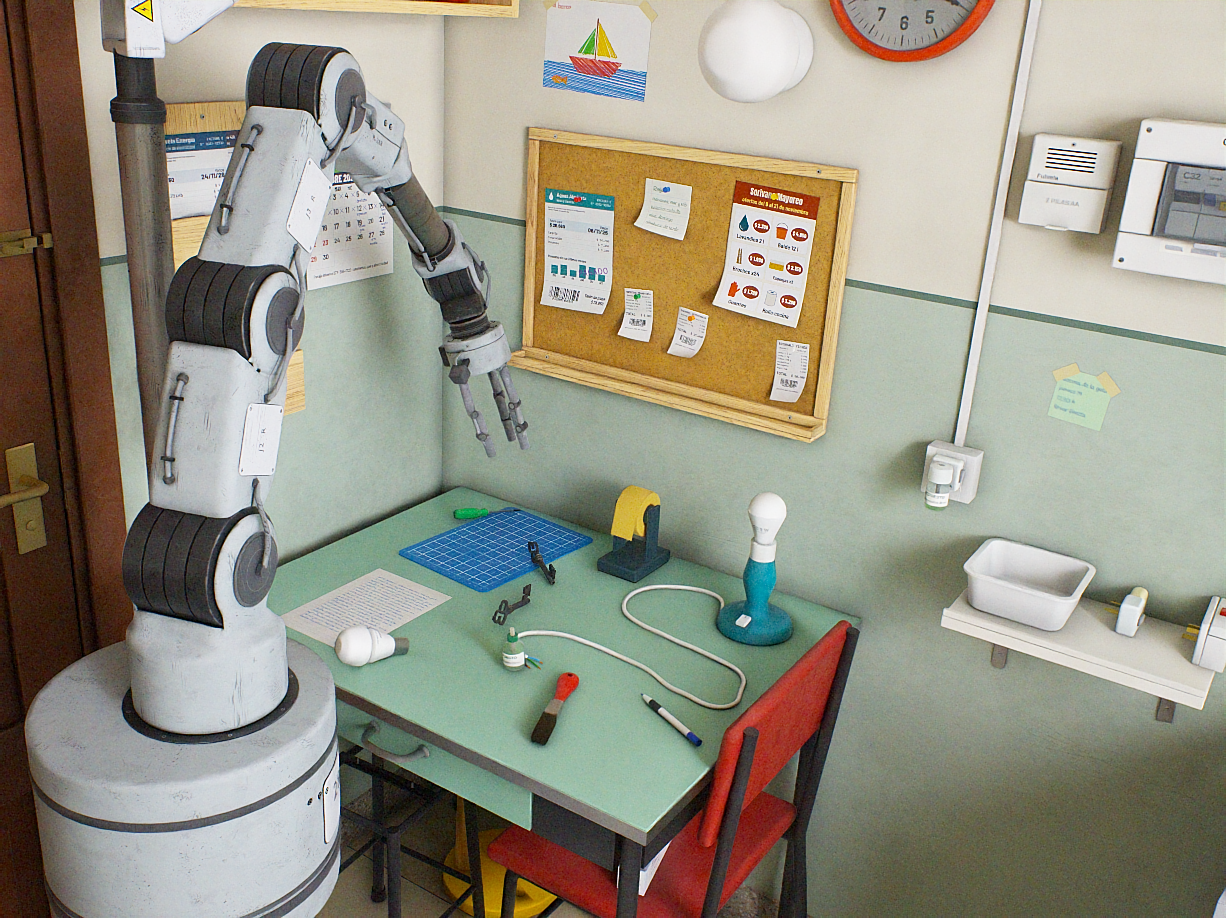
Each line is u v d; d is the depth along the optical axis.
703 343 2.018
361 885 2.388
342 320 2.112
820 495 1.982
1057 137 1.597
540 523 2.269
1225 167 1.461
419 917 2.315
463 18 2.117
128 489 1.817
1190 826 1.788
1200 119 1.525
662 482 2.155
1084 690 1.821
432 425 2.398
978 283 1.740
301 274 1.303
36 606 1.732
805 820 1.945
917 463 1.871
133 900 1.275
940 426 1.833
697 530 2.142
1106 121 1.586
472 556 2.119
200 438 1.263
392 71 2.066
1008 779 1.934
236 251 1.281
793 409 1.957
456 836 2.388
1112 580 1.751
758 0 1.686
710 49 1.700
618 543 2.122
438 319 2.333
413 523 2.241
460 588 2.008
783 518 1.853
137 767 1.252
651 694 1.734
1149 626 1.703
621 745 1.611
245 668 1.303
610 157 2.019
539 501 2.333
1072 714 1.843
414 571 2.057
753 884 2.299
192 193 1.763
